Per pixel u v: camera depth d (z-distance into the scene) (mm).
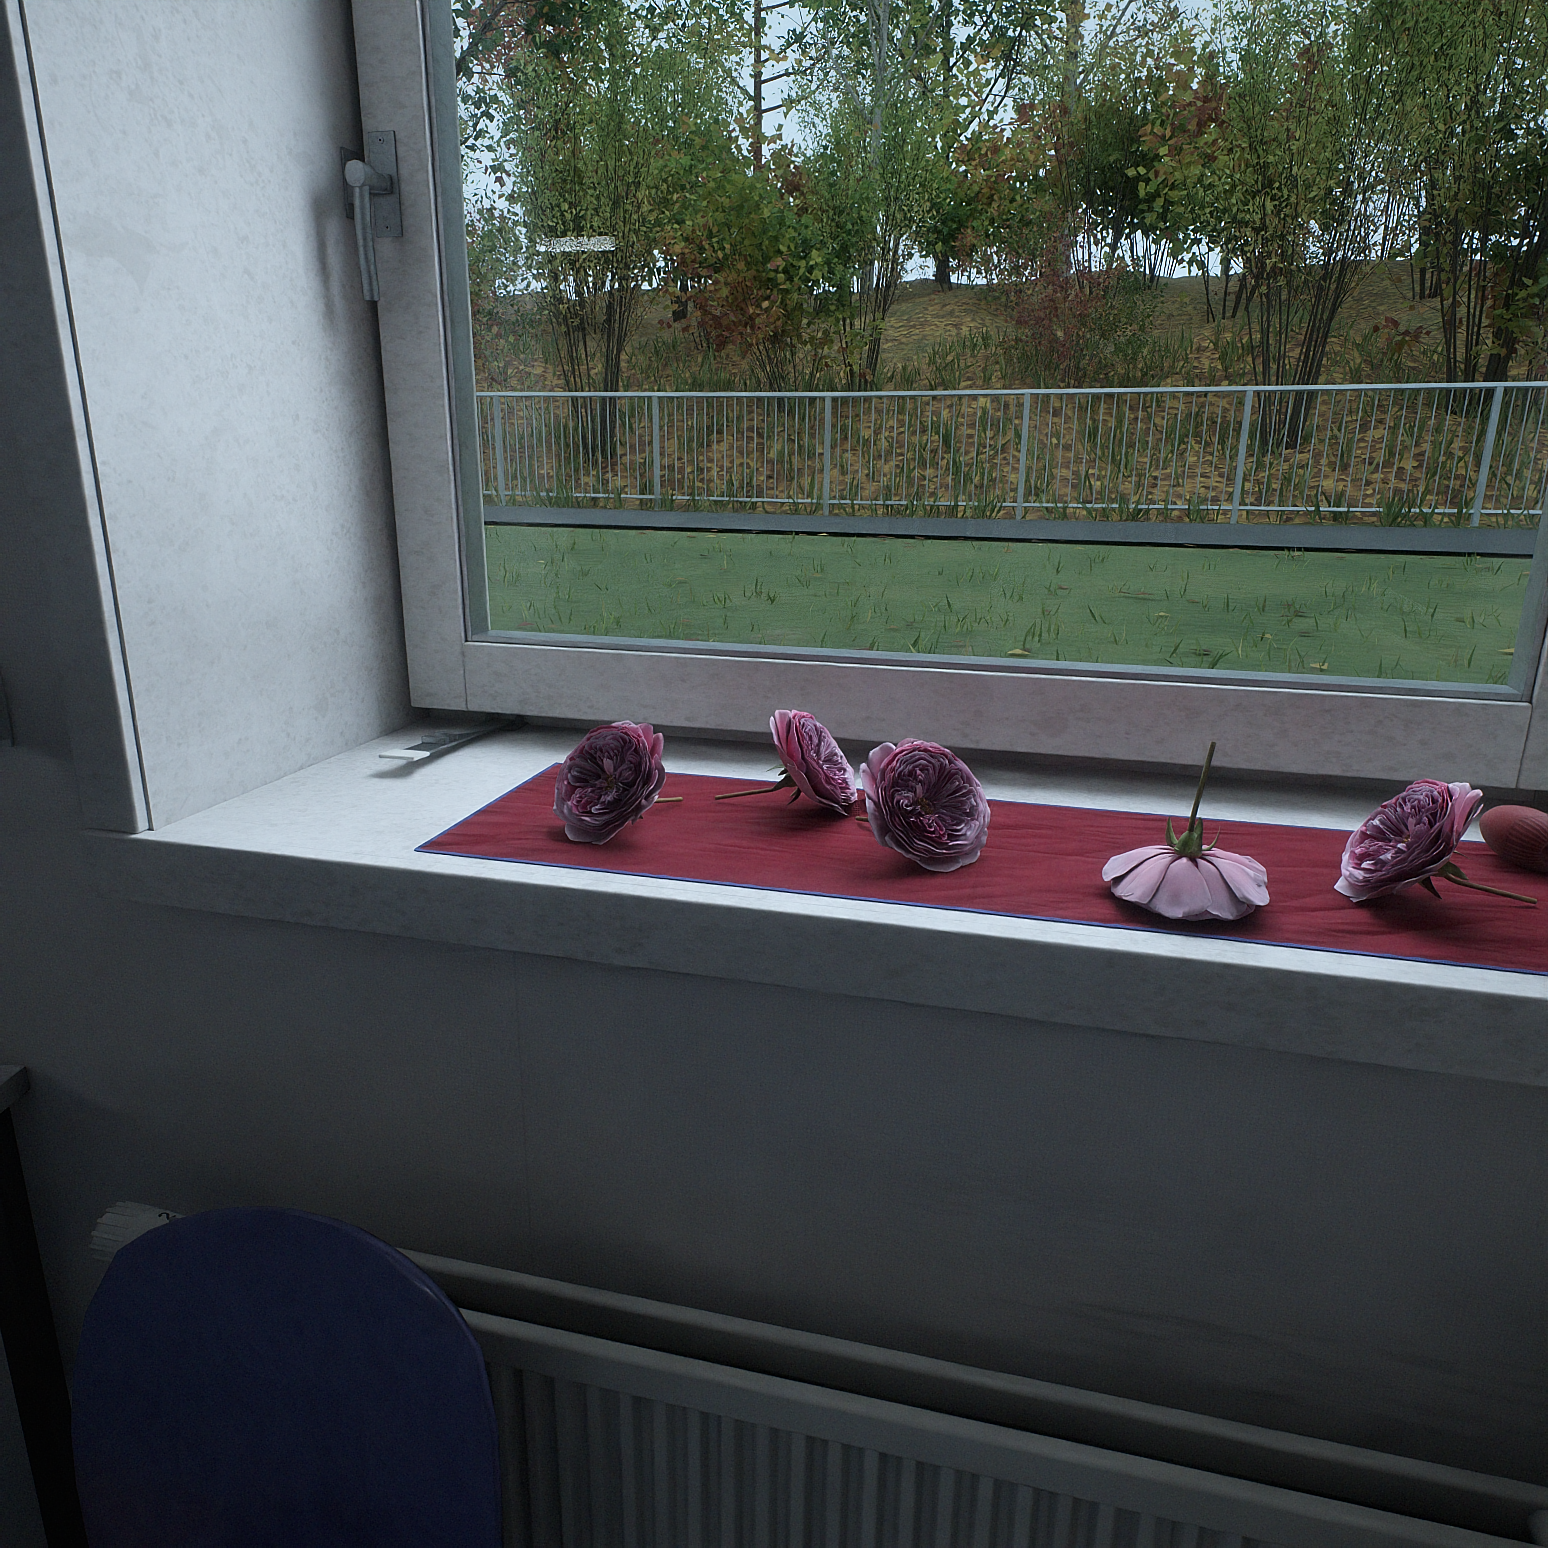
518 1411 826
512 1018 852
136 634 859
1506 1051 651
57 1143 1020
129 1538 845
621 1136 856
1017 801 983
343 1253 783
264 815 927
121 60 806
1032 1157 771
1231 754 1004
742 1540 803
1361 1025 669
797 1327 862
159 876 877
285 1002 905
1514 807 837
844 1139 806
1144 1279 774
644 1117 845
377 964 871
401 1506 766
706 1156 841
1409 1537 659
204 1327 813
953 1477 733
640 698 1136
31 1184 1044
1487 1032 651
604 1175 870
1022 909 751
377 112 1043
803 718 945
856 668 1070
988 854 850
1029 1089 758
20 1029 992
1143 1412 738
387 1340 768
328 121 1025
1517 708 935
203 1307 813
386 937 862
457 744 1150
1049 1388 755
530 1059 858
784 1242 844
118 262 816
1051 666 1037
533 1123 874
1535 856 814
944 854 817
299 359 1012
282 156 971
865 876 806
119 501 834
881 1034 775
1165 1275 770
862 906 756
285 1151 950
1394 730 964
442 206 1060
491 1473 726
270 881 850
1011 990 720
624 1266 890
